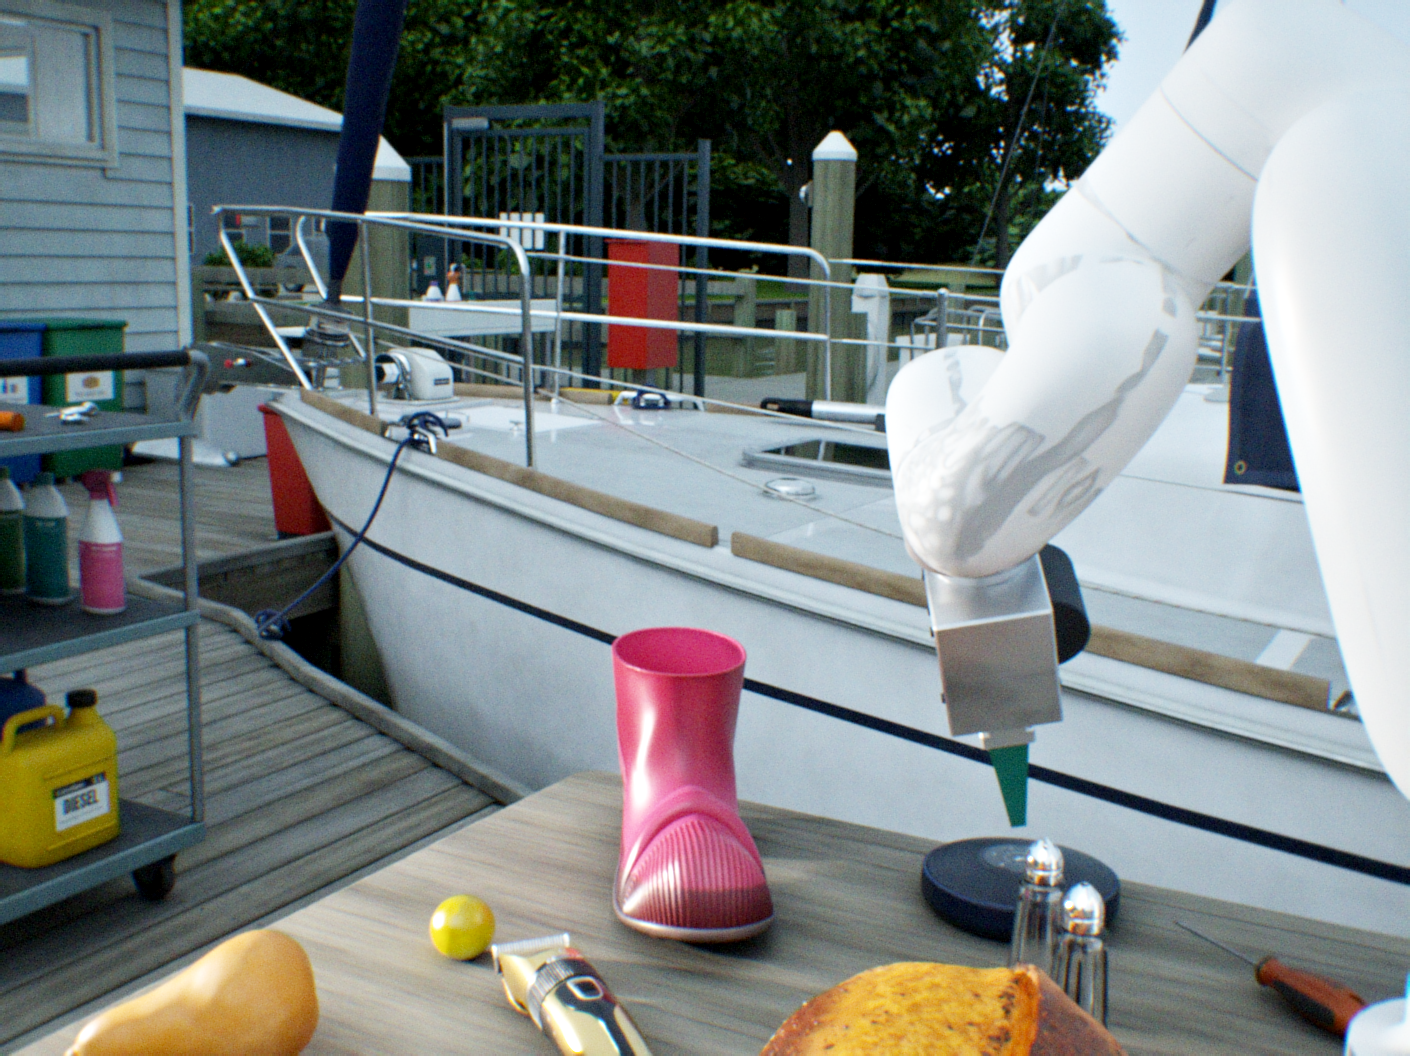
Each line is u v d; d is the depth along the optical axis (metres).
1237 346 2.613
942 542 0.735
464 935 0.898
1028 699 0.837
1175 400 0.696
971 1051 0.595
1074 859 1.004
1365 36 0.637
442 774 3.848
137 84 9.259
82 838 2.852
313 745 4.053
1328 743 2.471
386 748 4.043
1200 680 2.621
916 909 0.999
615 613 3.781
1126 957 0.937
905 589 3.075
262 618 4.930
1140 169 0.682
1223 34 0.659
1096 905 0.738
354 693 4.355
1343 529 0.555
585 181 9.833
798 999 0.874
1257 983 0.906
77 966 2.784
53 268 8.873
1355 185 0.538
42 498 2.940
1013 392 0.693
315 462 5.506
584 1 42.143
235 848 3.351
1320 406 0.554
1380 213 0.534
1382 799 2.434
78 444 2.684
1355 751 2.441
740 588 3.382
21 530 3.034
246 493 8.177
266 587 6.402
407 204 6.460
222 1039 0.756
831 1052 0.598
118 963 2.799
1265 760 2.557
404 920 0.966
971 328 9.435
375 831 3.462
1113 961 0.931
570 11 39.971
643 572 3.676
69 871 2.776
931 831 3.097
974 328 9.420
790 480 4.159
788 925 0.971
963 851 1.014
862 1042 0.598
